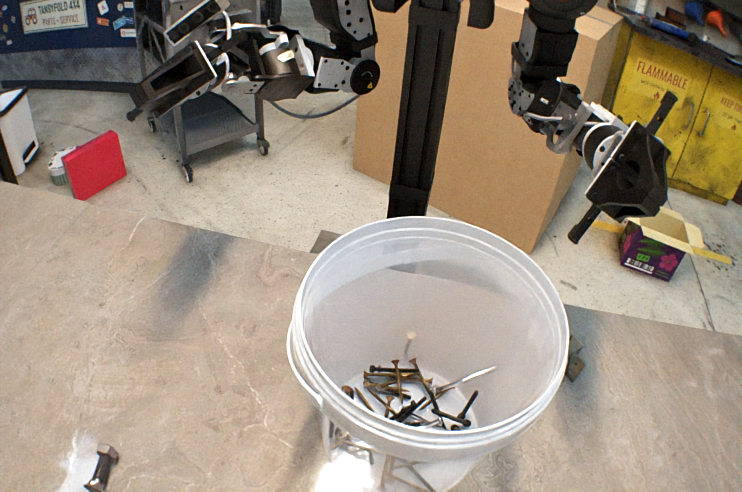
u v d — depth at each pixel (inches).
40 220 26.37
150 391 18.46
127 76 106.98
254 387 19.29
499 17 55.26
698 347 21.48
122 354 19.70
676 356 21.07
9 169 72.87
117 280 23.16
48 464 14.68
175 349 20.33
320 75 24.42
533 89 22.77
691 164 86.89
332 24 23.79
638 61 77.70
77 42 103.00
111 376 18.70
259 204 77.70
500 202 71.02
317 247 43.34
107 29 98.75
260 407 18.57
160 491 15.02
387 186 83.72
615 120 16.32
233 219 74.41
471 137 68.30
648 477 15.85
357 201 79.85
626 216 14.06
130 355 19.73
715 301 65.64
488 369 16.65
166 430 17.15
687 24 84.76
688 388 19.39
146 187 79.82
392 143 78.34
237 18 69.01
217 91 21.93
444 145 72.11
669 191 92.21
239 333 21.42
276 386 19.44
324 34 151.36
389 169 81.80
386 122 76.75
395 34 66.49
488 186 70.93
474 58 60.98
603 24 58.66
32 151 86.32
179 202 76.98
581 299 65.38
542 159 62.65
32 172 82.59
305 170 86.05
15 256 23.64
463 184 73.73
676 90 78.11
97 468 14.56
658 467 16.16
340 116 103.30
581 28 52.40
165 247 25.39
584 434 17.90
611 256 73.28
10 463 14.10
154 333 20.87
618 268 71.05
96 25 98.48
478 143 68.08
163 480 15.41
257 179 83.12
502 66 59.03
